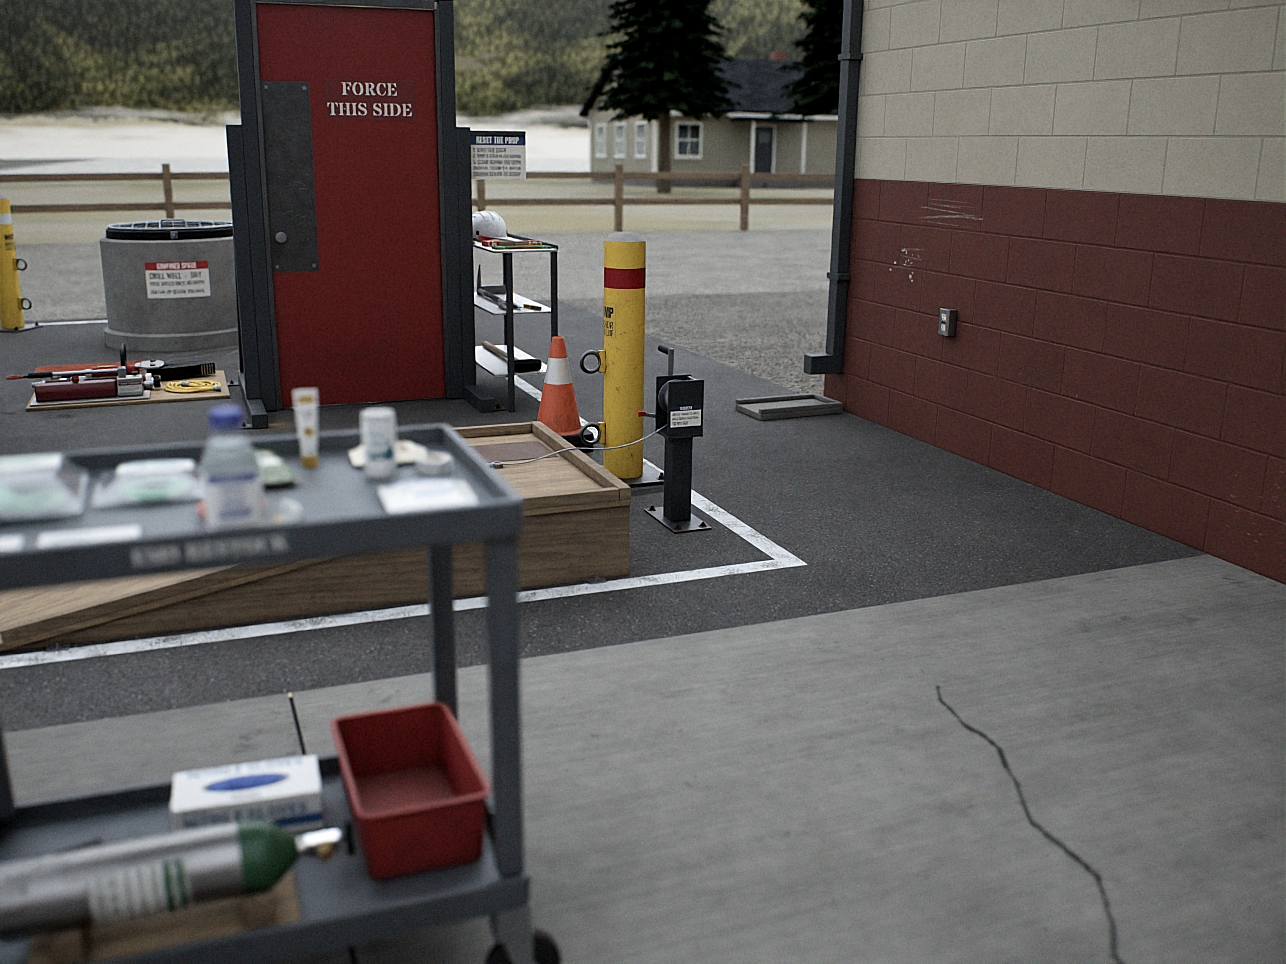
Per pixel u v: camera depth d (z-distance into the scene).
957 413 5.315
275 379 6.000
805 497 4.650
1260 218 3.702
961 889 2.161
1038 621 3.430
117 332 7.902
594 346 8.193
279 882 1.719
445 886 1.813
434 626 2.099
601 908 2.097
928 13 5.218
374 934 1.707
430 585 2.087
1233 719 2.828
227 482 1.491
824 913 2.090
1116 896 2.138
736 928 2.046
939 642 3.275
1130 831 2.350
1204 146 3.880
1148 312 4.191
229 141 5.613
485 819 1.997
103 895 1.598
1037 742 2.714
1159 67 4.023
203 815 1.884
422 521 1.564
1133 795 2.485
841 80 5.821
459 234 6.156
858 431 5.776
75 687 2.918
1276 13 3.561
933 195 5.324
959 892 2.152
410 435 2.024
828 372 6.178
